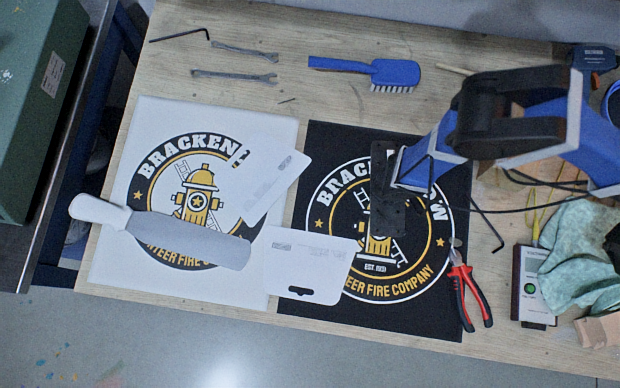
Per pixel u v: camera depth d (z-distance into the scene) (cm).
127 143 94.2
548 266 83.9
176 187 91.7
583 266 80.4
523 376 166.7
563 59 99.9
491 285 87.0
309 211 90.6
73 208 88.0
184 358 167.7
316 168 93.0
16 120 79.9
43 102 86.3
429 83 98.2
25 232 87.2
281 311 85.5
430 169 64.0
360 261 87.9
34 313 171.7
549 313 83.0
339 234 89.4
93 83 104.3
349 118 95.9
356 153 93.8
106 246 88.5
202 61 99.3
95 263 87.7
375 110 96.4
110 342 169.1
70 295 173.5
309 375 166.4
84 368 166.6
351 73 98.7
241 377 166.1
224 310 85.5
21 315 171.5
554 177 92.7
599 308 81.9
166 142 94.3
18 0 86.2
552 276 81.7
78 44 94.9
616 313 79.5
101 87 108.1
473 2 94.5
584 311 85.8
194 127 95.2
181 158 93.4
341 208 90.8
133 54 124.0
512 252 88.6
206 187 91.7
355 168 93.0
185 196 91.2
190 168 92.8
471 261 88.1
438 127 62.3
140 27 123.7
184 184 91.9
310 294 86.3
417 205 90.9
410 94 97.5
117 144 94.1
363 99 97.1
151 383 165.4
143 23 121.5
